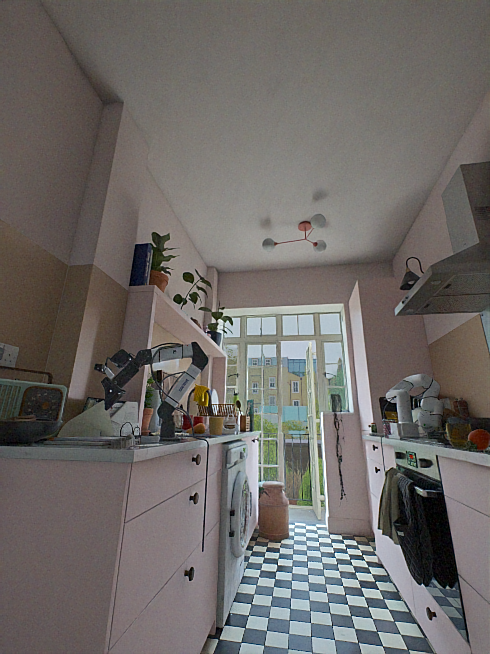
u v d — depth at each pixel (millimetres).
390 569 1957
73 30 1553
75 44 1610
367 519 2899
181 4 1449
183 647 1111
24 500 814
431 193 2555
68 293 1497
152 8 1465
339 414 3214
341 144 2147
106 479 795
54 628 710
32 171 1364
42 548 769
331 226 3029
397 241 3257
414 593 1541
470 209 1712
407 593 1648
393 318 2844
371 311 2899
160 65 1694
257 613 1658
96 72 1735
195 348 1384
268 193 2611
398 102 1866
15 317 1248
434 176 2409
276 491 2870
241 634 1492
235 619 1605
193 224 3034
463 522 1040
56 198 1496
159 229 2530
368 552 2482
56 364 1384
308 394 4075
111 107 1888
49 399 1157
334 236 3188
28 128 1354
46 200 1435
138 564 831
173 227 2829
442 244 2398
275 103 1882
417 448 1360
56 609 722
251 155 2246
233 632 1505
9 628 726
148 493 898
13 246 1252
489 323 1851
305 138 2106
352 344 3428
